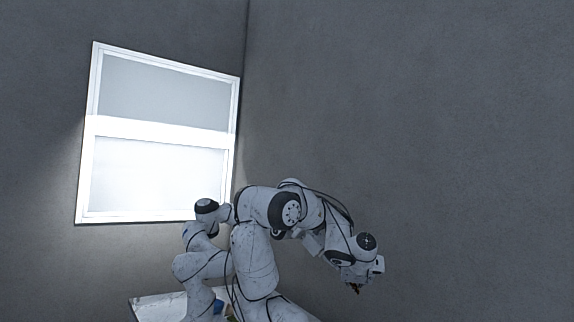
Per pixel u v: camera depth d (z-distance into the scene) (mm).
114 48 2334
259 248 883
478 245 1320
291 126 2333
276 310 935
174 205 2636
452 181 1421
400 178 1620
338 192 1932
